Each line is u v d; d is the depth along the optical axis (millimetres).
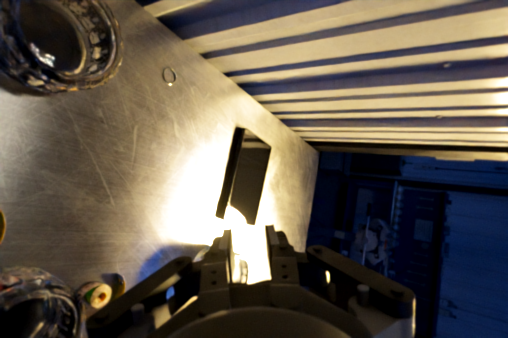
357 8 403
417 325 4376
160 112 521
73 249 413
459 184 4512
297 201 1101
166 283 134
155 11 517
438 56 494
